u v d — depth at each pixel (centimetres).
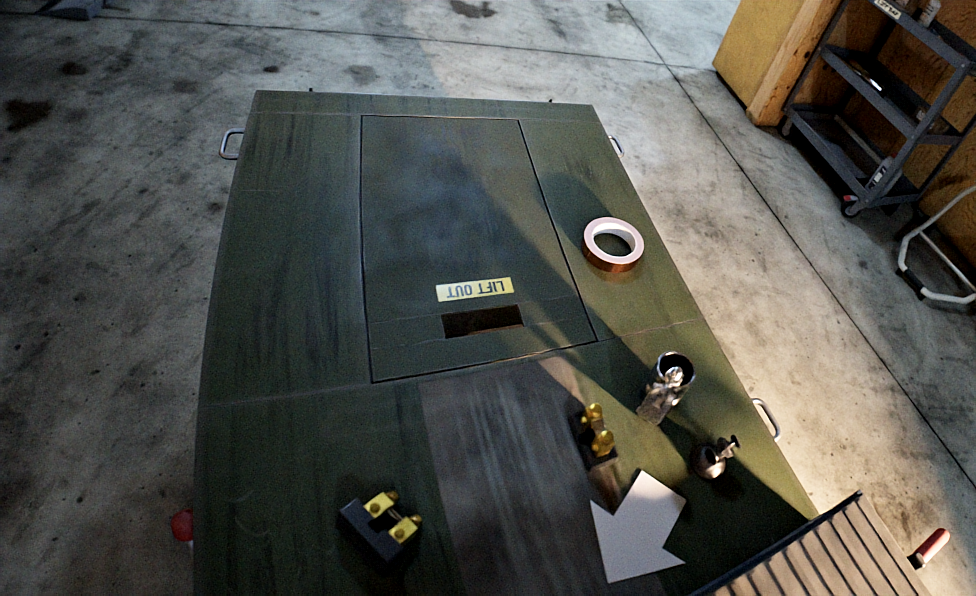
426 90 176.2
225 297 48.2
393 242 67.1
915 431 151.7
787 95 266.8
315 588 33.4
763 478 64.8
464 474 48.9
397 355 55.4
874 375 164.8
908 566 48.7
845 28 254.5
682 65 290.7
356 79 162.3
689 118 246.6
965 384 179.7
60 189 79.0
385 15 200.0
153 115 107.7
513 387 59.9
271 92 75.0
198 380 74.1
